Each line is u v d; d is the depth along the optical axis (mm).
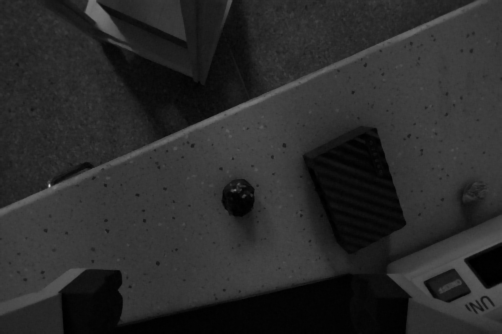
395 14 1122
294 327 293
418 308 73
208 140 240
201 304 274
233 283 274
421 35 250
